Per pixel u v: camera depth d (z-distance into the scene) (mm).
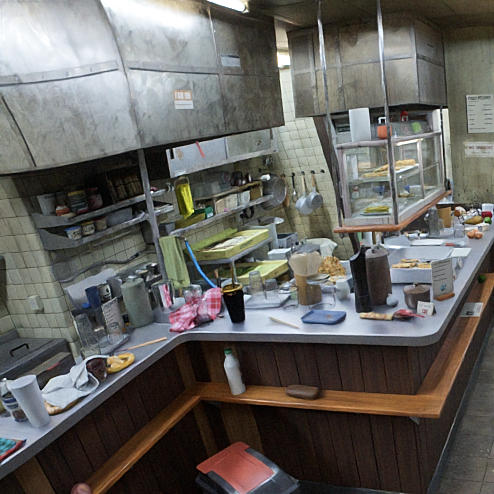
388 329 1869
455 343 2493
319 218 5155
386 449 2254
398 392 2094
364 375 2092
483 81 3375
